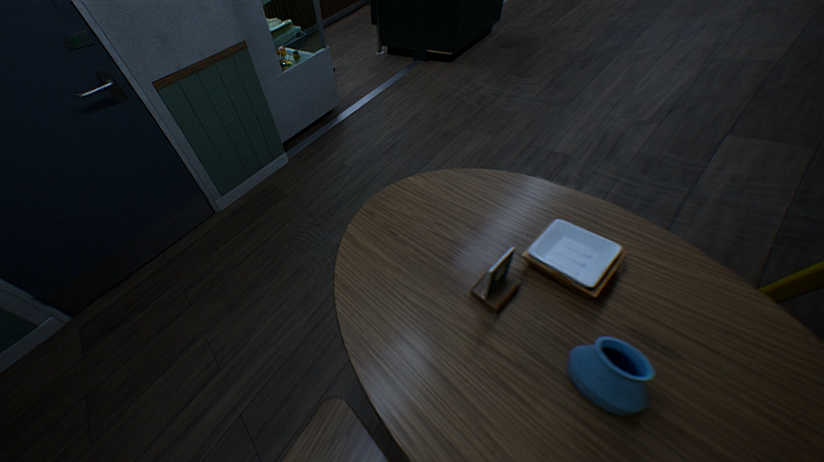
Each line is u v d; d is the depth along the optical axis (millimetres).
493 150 1877
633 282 582
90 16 1258
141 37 1385
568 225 629
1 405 1446
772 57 1991
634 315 548
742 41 2150
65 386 1424
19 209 1350
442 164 1879
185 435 1178
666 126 1757
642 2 2817
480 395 504
